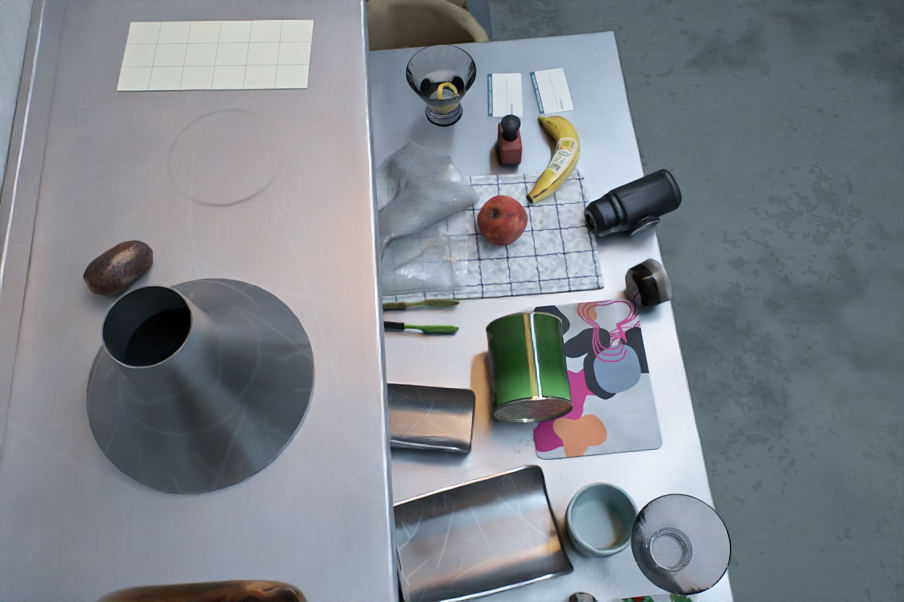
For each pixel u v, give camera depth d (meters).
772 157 2.306
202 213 0.597
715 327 2.100
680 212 2.239
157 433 0.491
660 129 2.351
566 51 1.334
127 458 0.508
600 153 1.253
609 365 1.110
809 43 2.468
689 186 2.272
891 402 2.011
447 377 1.111
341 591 0.489
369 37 1.814
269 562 0.497
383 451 0.523
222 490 0.515
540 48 1.338
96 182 0.609
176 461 0.499
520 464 1.061
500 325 1.041
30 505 0.513
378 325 0.559
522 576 0.989
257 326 0.522
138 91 0.643
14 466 0.523
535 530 1.026
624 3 2.545
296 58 0.652
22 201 0.580
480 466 1.061
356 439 0.527
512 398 0.997
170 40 0.662
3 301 0.544
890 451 1.962
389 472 0.524
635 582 0.999
